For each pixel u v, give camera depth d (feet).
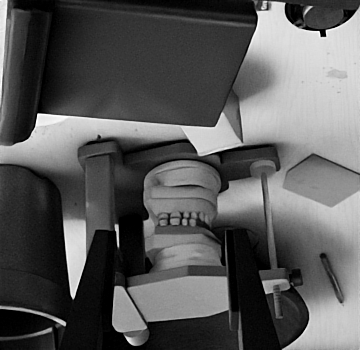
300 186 3.253
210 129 2.692
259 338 0.727
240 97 2.849
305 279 3.832
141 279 2.794
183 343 3.926
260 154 3.018
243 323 0.742
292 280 2.821
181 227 2.896
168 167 2.981
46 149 3.017
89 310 0.757
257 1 2.503
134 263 3.155
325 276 3.820
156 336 3.894
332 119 2.961
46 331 3.174
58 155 3.047
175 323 3.896
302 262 3.713
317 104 2.895
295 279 2.806
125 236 3.215
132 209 3.220
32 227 2.967
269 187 3.261
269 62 2.724
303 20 2.536
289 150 3.087
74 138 2.977
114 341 3.792
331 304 4.034
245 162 3.024
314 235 3.545
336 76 2.789
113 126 2.936
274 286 2.821
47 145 3.000
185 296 2.856
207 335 3.919
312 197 3.315
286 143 3.054
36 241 2.947
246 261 0.809
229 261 0.813
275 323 3.768
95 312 0.754
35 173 3.124
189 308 2.924
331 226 3.498
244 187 3.254
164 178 2.983
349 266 3.761
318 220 3.458
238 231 0.846
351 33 2.637
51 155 3.045
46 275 2.902
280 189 3.275
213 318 3.889
